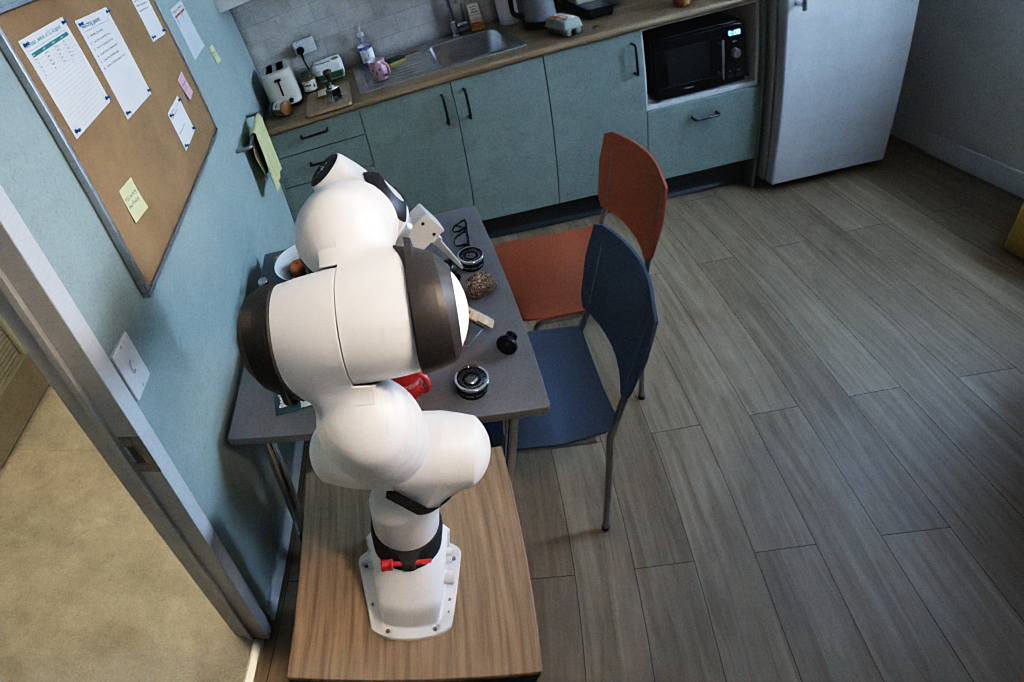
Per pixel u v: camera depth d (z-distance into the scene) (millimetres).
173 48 1510
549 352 1070
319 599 786
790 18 725
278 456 1256
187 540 1121
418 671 587
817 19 658
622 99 1347
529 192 1791
